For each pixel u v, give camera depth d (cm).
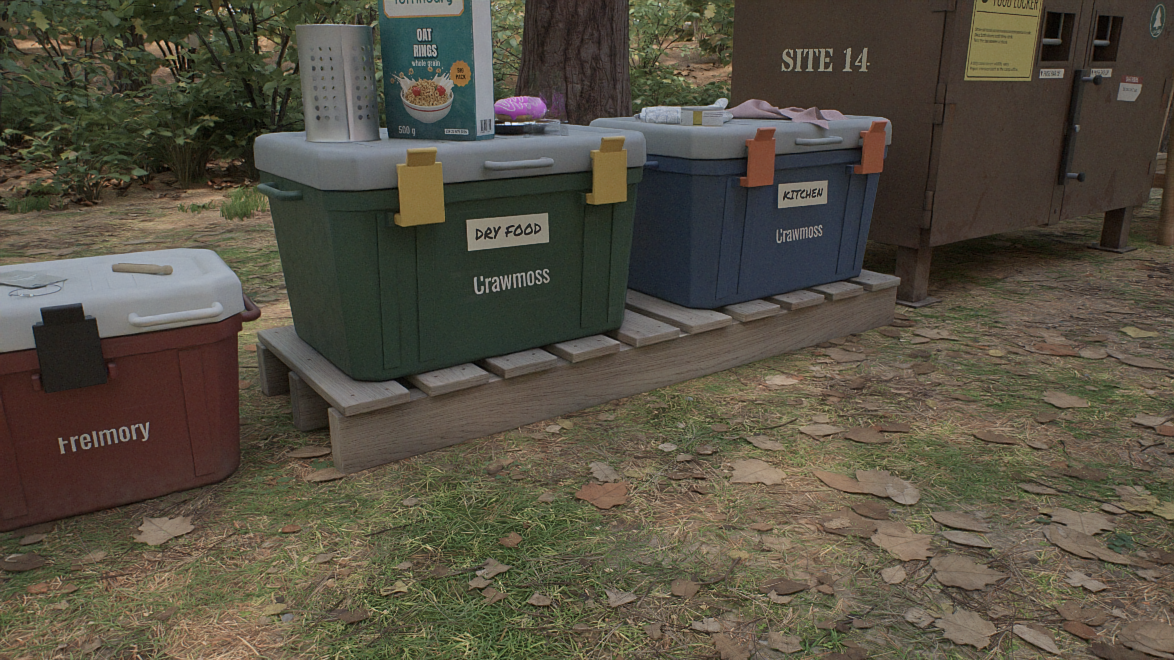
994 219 223.6
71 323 104.7
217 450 122.9
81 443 112.5
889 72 209.0
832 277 191.2
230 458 125.9
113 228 321.1
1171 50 260.1
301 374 138.9
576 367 148.7
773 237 175.3
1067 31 224.7
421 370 135.8
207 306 114.8
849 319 191.6
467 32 133.4
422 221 123.9
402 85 140.9
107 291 109.6
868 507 117.5
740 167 162.8
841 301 188.4
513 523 113.9
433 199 124.1
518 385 142.3
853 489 122.3
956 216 212.8
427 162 121.9
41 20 497.3
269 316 207.6
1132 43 244.7
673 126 163.5
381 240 124.5
